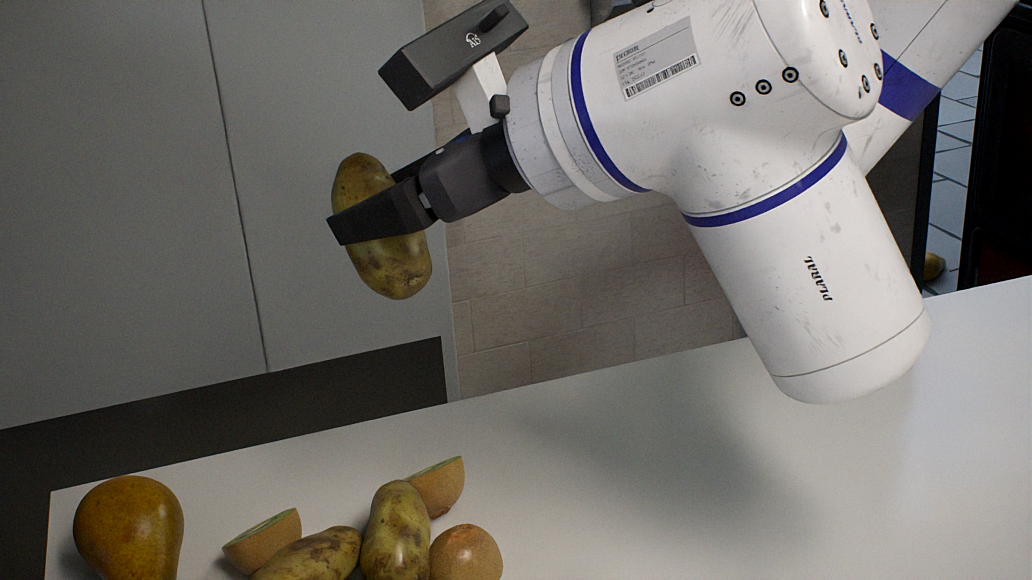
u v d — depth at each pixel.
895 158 2.156
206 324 1.689
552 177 0.667
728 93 0.589
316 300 1.732
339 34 1.593
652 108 0.612
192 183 1.605
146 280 1.636
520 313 2.008
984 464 0.920
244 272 1.678
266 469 0.976
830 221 0.626
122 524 0.819
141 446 1.728
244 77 1.573
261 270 1.686
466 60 0.686
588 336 2.074
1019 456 0.927
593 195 0.673
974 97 4.168
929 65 0.726
